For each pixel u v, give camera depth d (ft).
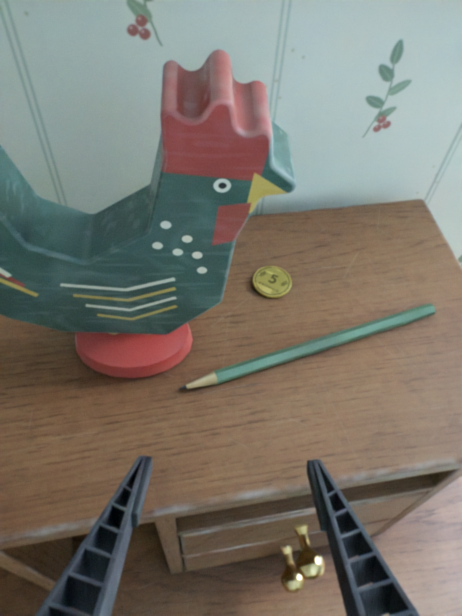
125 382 0.888
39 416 0.847
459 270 1.067
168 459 0.816
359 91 0.995
